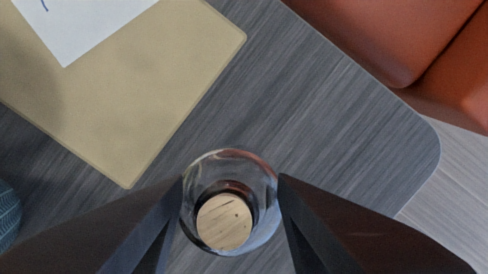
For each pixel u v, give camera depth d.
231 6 0.491
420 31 0.799
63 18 0.485
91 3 0.483
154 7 0.486
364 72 0.510
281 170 0.529
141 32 0.491
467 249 1.373
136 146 0.516
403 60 0.810
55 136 0.511
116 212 0.101
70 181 0.525
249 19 0.495
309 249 0.120
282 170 0.530
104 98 0.504
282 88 0.511
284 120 0.518
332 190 0.536
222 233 0.116
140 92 0.504
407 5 0.788
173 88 0.504
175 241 0.543
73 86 0.500
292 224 0.127
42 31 0.487
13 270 0.071
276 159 0.527
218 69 0.501
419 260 0.077
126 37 0.492
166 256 0.125
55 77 0.498
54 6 0.483
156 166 0.524
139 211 0.103
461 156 1.315
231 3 0.491
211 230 0.116
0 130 0.511
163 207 0.117
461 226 1.358
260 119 0.517
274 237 0.546
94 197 0.529
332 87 0.512
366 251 0.081
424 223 1.353
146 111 0.508
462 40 0.792
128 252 0.089
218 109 0.513
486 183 1.333
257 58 0.503
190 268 0.550
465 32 0.804
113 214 0.100
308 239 0.109
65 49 0.492
